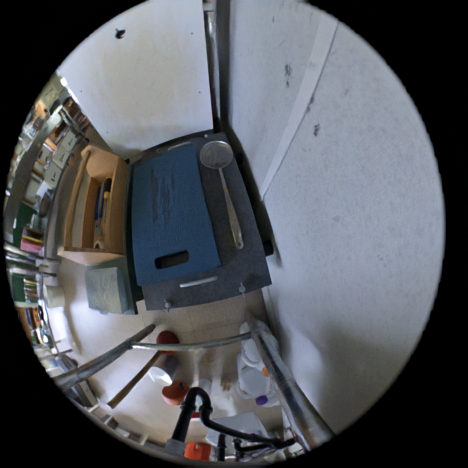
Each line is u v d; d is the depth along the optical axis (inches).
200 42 5.34
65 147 23.60
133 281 13.98
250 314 18.34
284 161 8.88
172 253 12.20
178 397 11.66
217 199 14.75
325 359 5.30
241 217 14.16
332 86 2.37
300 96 4.41
